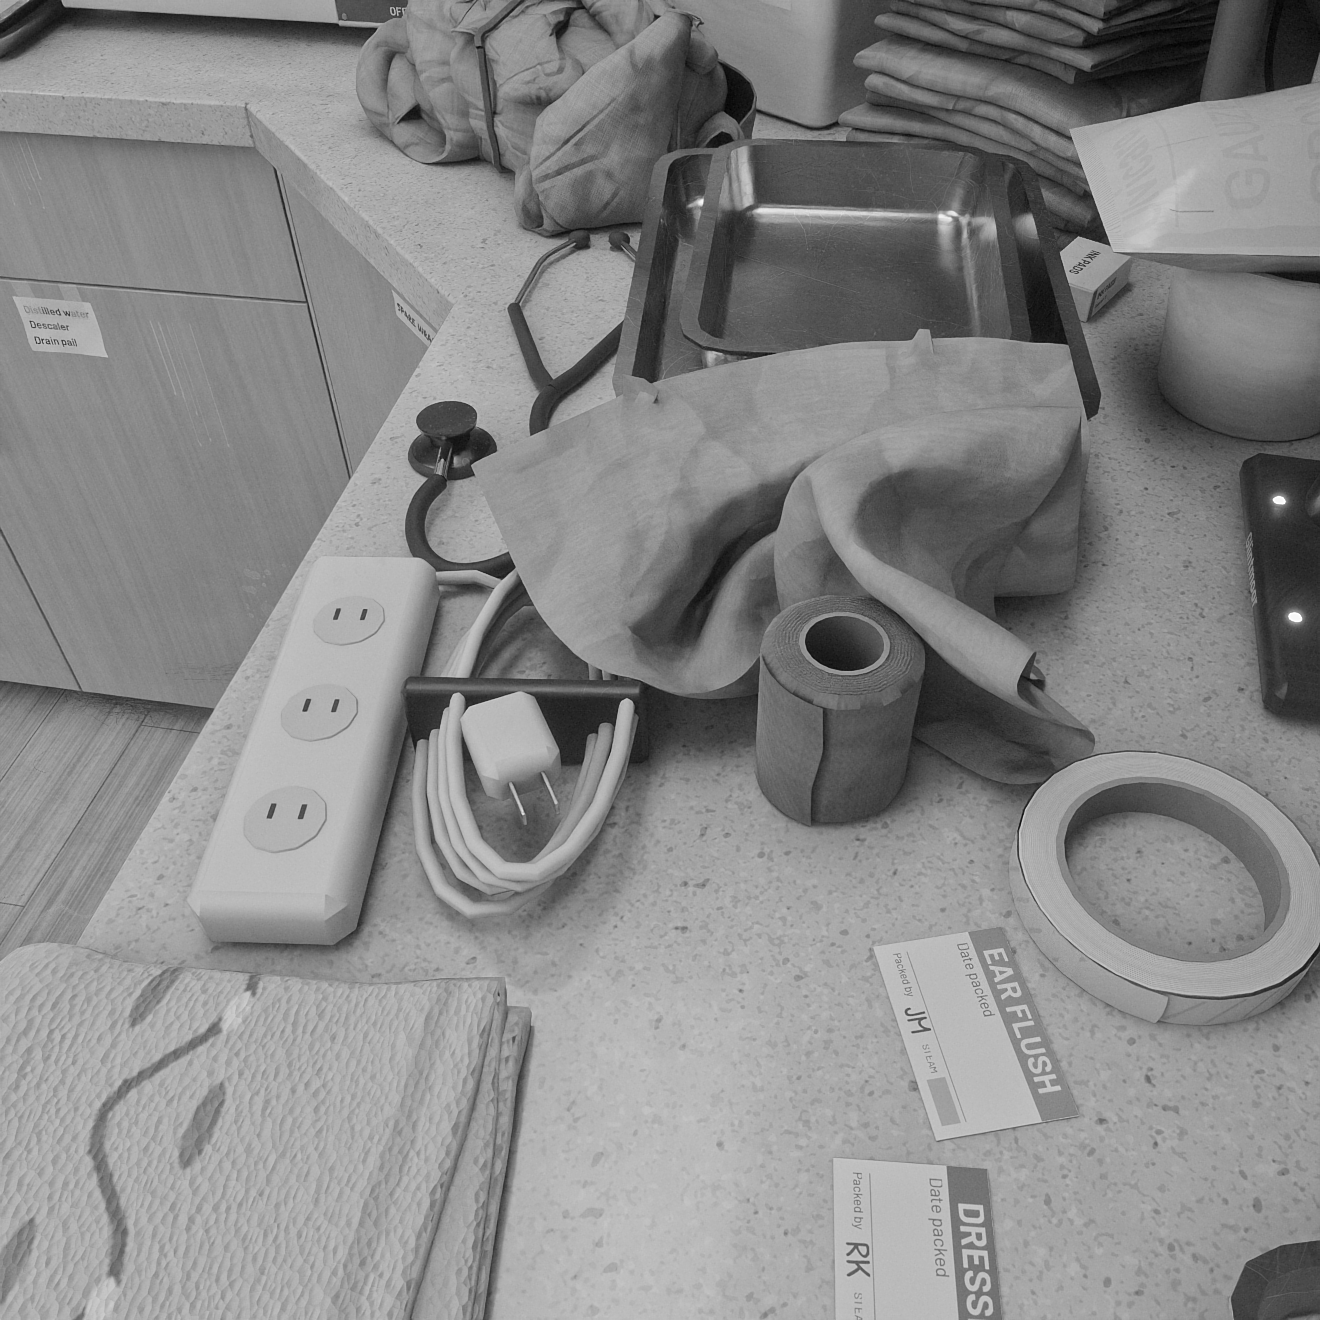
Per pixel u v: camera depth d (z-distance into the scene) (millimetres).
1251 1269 361
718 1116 424
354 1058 417
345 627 552
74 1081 415
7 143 1141
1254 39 741
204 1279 371
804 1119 423
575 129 817
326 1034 425
